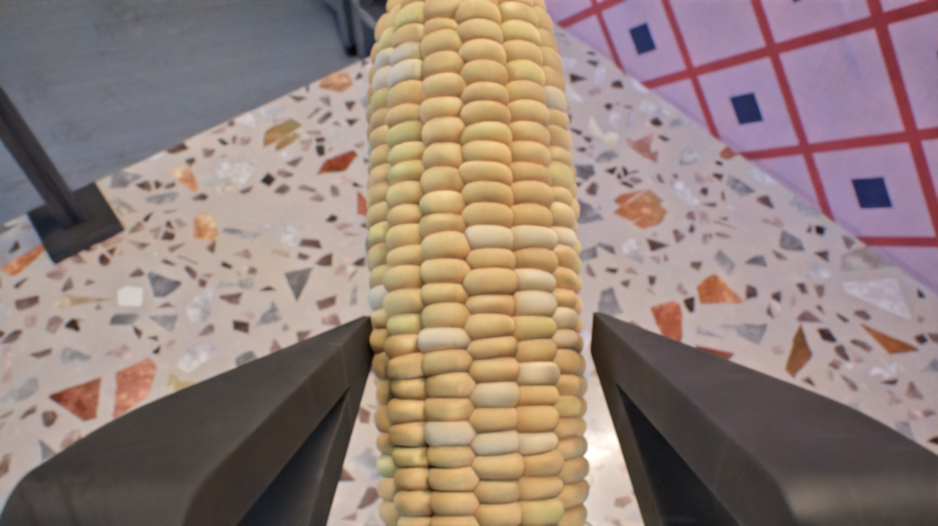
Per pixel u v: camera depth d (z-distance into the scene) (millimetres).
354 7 1696
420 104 143
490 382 127
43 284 554
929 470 71
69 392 499
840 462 74
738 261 577
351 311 543
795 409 88
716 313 547
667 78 676
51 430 482
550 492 125
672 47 651
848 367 520
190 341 525
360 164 637
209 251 576
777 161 620
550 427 128
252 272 564
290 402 98
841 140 559
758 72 589
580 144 656
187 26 1951
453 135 137
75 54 1871
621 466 473
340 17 1791
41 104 1752
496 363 127
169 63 1854
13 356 516
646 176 633
